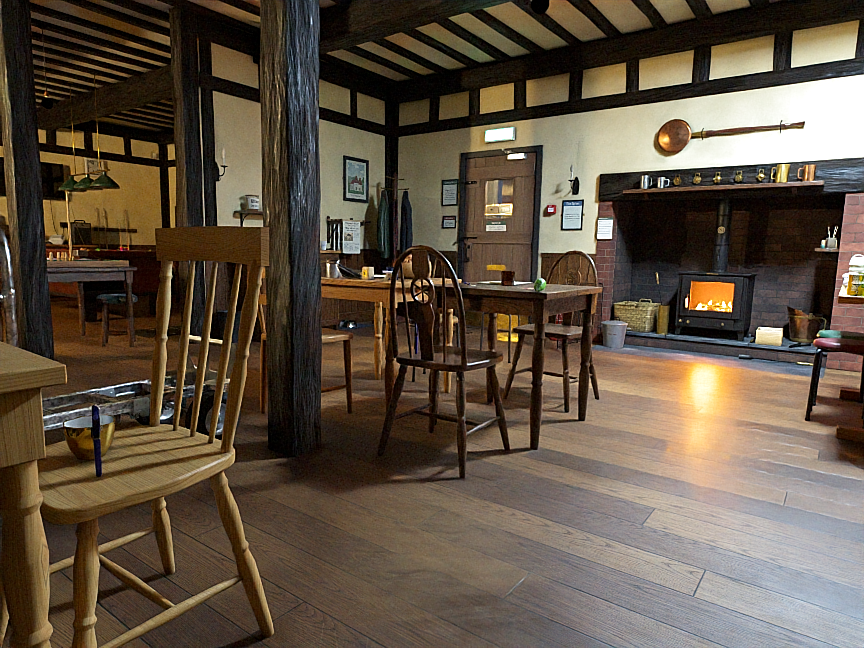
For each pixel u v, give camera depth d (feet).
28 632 2.783
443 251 22.871
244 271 18.117
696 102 16.926
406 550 5.693
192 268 4.682
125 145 32.645
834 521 6.508
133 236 33.526
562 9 15.971
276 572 5.261
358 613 4.692
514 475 7.665
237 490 7.018
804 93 15.343
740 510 6.743
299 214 7.833
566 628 4.556
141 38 18.772
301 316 8.009
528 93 20.081
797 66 15.378
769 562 5.604
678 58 17.103
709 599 4.980
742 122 16.270
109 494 3.425
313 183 7.987
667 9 15.835
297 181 7.757
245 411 10.404
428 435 9.257
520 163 20.523
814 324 16.866
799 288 17.897
